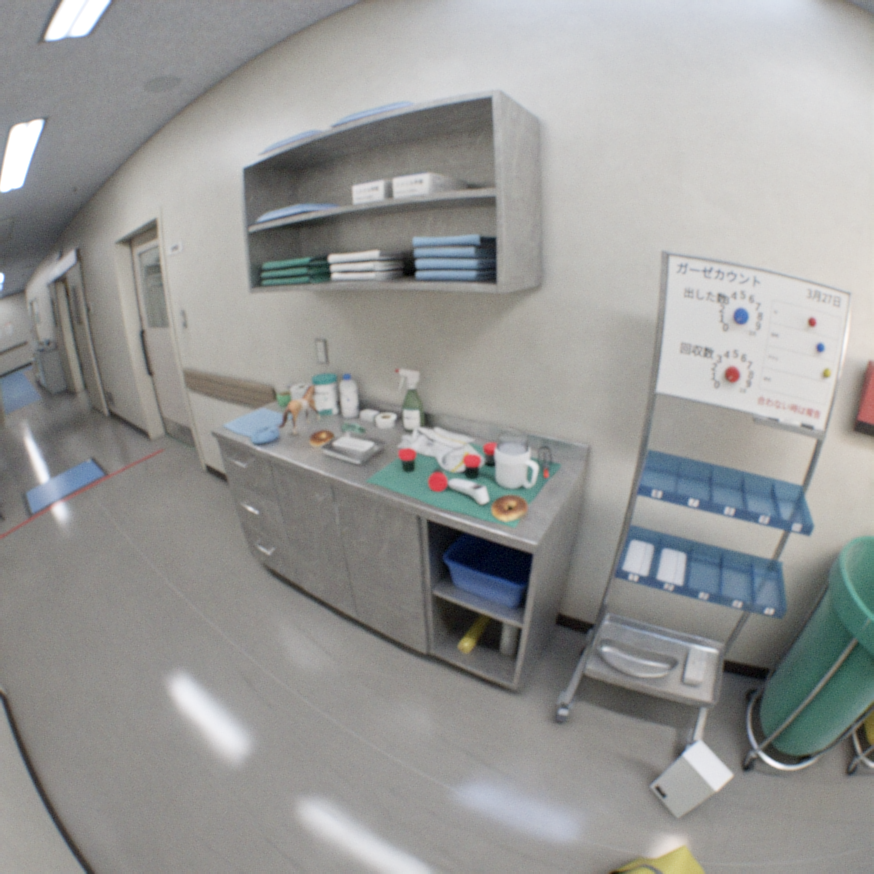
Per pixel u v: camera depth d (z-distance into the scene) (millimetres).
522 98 1030
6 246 3189
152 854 676
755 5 442
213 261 2132
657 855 741
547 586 1313
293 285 1451
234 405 2529
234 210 1885
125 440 3804
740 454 1110
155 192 2263
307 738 1284
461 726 1349
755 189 798
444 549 1429
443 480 1263
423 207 1239
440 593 1404
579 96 942
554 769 1146
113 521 2497
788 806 686
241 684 1482
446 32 1015
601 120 948
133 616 1743
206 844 798
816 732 710
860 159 530
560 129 1023
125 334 3302
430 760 1220
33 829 370
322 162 1488
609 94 894
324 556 1655
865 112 421
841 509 938
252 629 1770
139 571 2062
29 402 5664
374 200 1162
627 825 885
